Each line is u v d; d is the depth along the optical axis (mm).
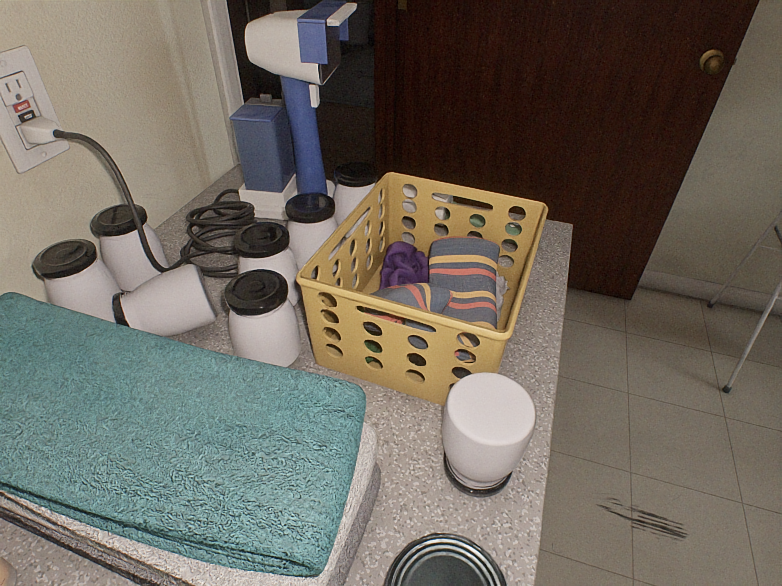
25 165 517
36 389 341
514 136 1713
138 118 657
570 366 1717
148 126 677
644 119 1542
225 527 268
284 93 647
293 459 300
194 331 554
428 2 1535
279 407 330
